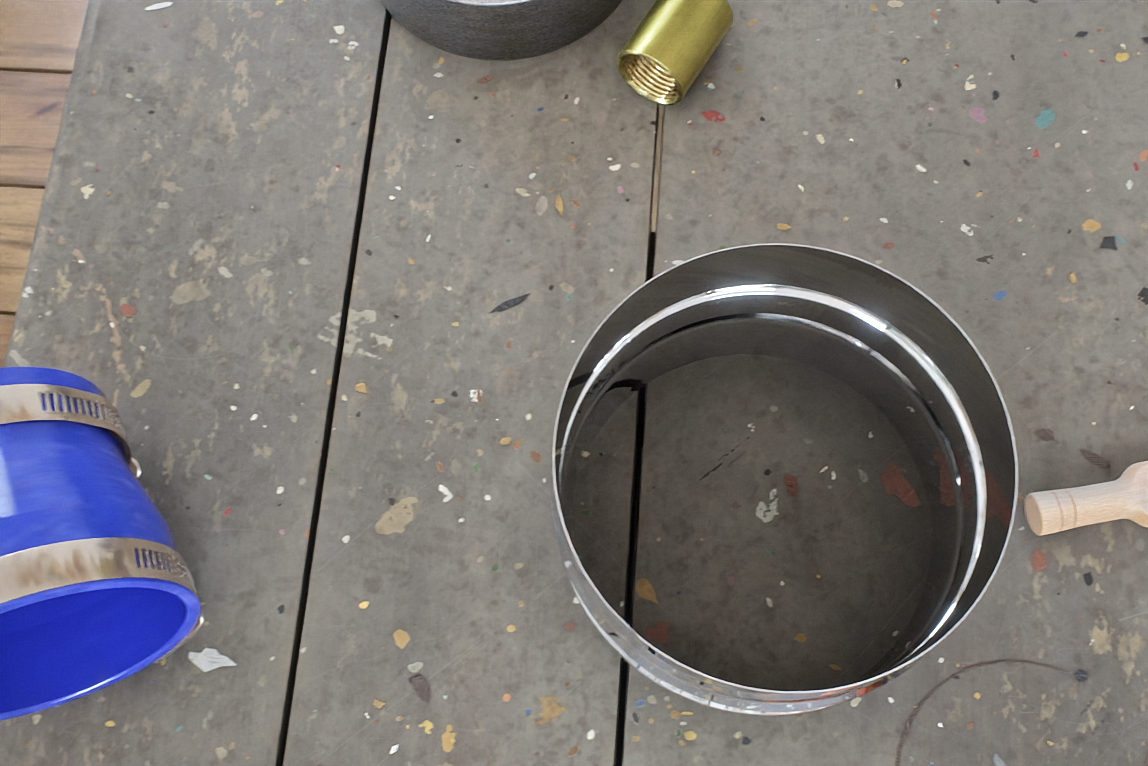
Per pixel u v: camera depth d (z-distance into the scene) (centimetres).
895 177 50.4
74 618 44.8
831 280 40.6
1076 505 43.9
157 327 49.7
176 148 52.2
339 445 47.9
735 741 43.8
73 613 44.9
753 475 46.8
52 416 40.0
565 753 43.9
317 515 47.7
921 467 46.2
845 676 44.3
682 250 49.8
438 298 49.6
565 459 42.0
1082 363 47.6
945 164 50.4
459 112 52.2
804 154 50.9
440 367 48.7
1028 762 43.1
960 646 44.5
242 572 46.5
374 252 50.4
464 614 45.6
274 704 44.9
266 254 50.5
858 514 46.1
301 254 50.5
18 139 140.4
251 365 49.0
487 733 44.3
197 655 45.5
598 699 44.5
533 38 51.5
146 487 47.7
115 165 52.1
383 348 49.0
